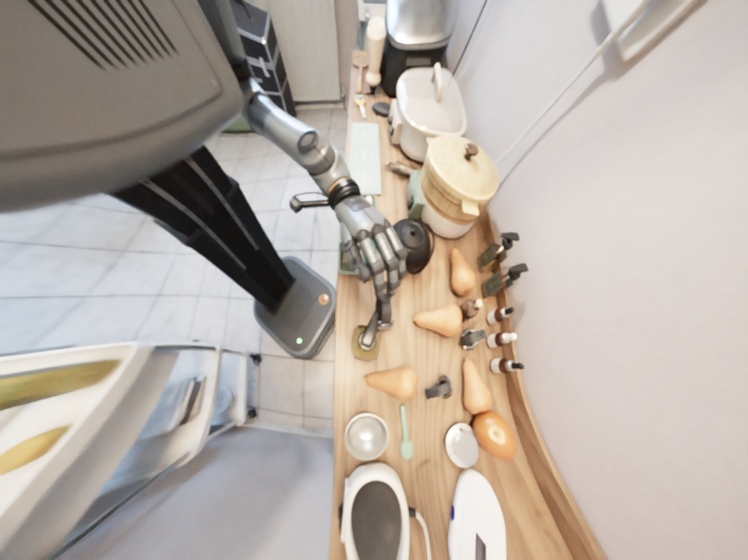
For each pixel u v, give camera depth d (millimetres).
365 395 449
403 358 476
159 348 561
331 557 357
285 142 336
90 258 1440
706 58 288
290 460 757
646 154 295
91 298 1353
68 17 181
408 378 402
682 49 301
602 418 319
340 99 2003
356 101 751
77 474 512
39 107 184
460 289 480
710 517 283
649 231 284
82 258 1439
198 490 644
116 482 698
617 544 342
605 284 304
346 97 1984
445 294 524
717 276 259
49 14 179
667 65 304
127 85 198
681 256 270
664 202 280
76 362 498
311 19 1488
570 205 341
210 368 797
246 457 762
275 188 1675
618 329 297
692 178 273
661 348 278
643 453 300
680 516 295
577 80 369
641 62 320
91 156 200
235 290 1395
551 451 379
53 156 193
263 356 1270
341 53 1668
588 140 338
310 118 2005
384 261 310
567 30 404
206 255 510
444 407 440
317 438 1052
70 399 504
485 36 604
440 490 386
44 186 198
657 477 298
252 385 1206
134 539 580
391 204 600
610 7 356
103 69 191
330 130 1927
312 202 374
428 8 627
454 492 386
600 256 309
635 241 289
